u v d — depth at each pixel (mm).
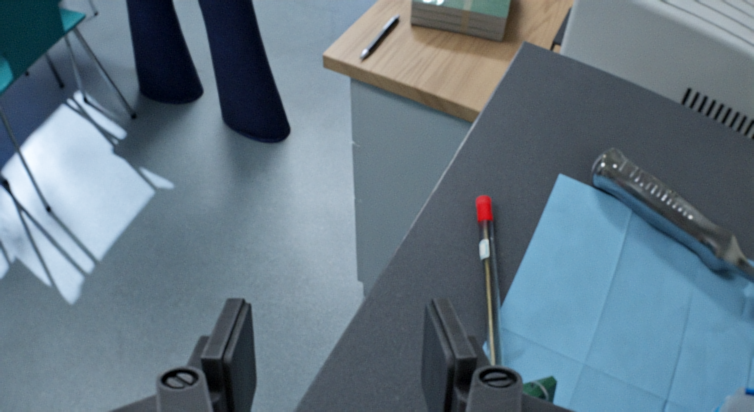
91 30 2140
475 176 482
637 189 441
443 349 137
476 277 421
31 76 1963
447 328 146
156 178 1637
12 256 1442
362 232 1192
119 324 1338
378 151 966
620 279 421
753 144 524
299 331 1352
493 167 489
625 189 448
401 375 373
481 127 519
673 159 503
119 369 1262
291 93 1874
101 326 1330
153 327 1339
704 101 603
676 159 503
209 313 1372
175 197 1594
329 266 1468
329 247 1504
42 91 1900
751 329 390
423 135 880
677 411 352
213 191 1611
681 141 519
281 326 1359
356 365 377
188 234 1516
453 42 869
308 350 1322
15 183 1615
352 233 1533
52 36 1334
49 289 1385
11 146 1720
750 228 454
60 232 1504
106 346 1297
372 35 875
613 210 463
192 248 1489
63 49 2065
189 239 1506
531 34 893
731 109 587
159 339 1320
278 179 1643
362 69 825
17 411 1151
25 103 1861
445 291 414
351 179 1649
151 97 1845
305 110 1824
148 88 1814
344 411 357
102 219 1538
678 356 379
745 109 575
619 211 462
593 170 465
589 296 412
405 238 442
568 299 410
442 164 908
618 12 587
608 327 396
